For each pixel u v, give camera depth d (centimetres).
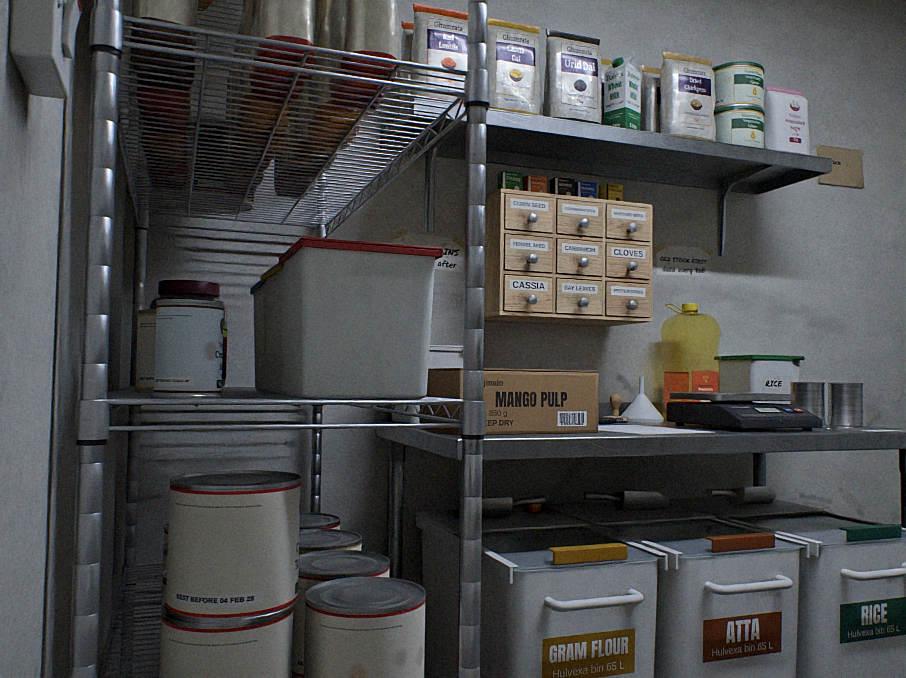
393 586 103.5
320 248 90.9
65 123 79.8
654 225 231.8
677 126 206.3
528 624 141.3
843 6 262.1
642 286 204.2
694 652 153.9
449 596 171.4
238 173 142.7
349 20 96.1
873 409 259.4
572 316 197.0
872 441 177.7
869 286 261.0
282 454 190.8
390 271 94.0
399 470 193.3
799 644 169.9
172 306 85.5
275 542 89.2
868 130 263.8
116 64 79.9
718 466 236.3
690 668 153.6
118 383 175.4
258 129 117.2
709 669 155.1
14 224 56.0
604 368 223.7
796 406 185.9
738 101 212.7
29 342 63.4
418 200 205.9
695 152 201.5
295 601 93.2
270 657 88.6
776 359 217.5
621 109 199.2
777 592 161.4
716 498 221.6
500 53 188.7
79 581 76.3
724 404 180.0
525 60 190.9
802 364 249.5
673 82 207.1
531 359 215.7
